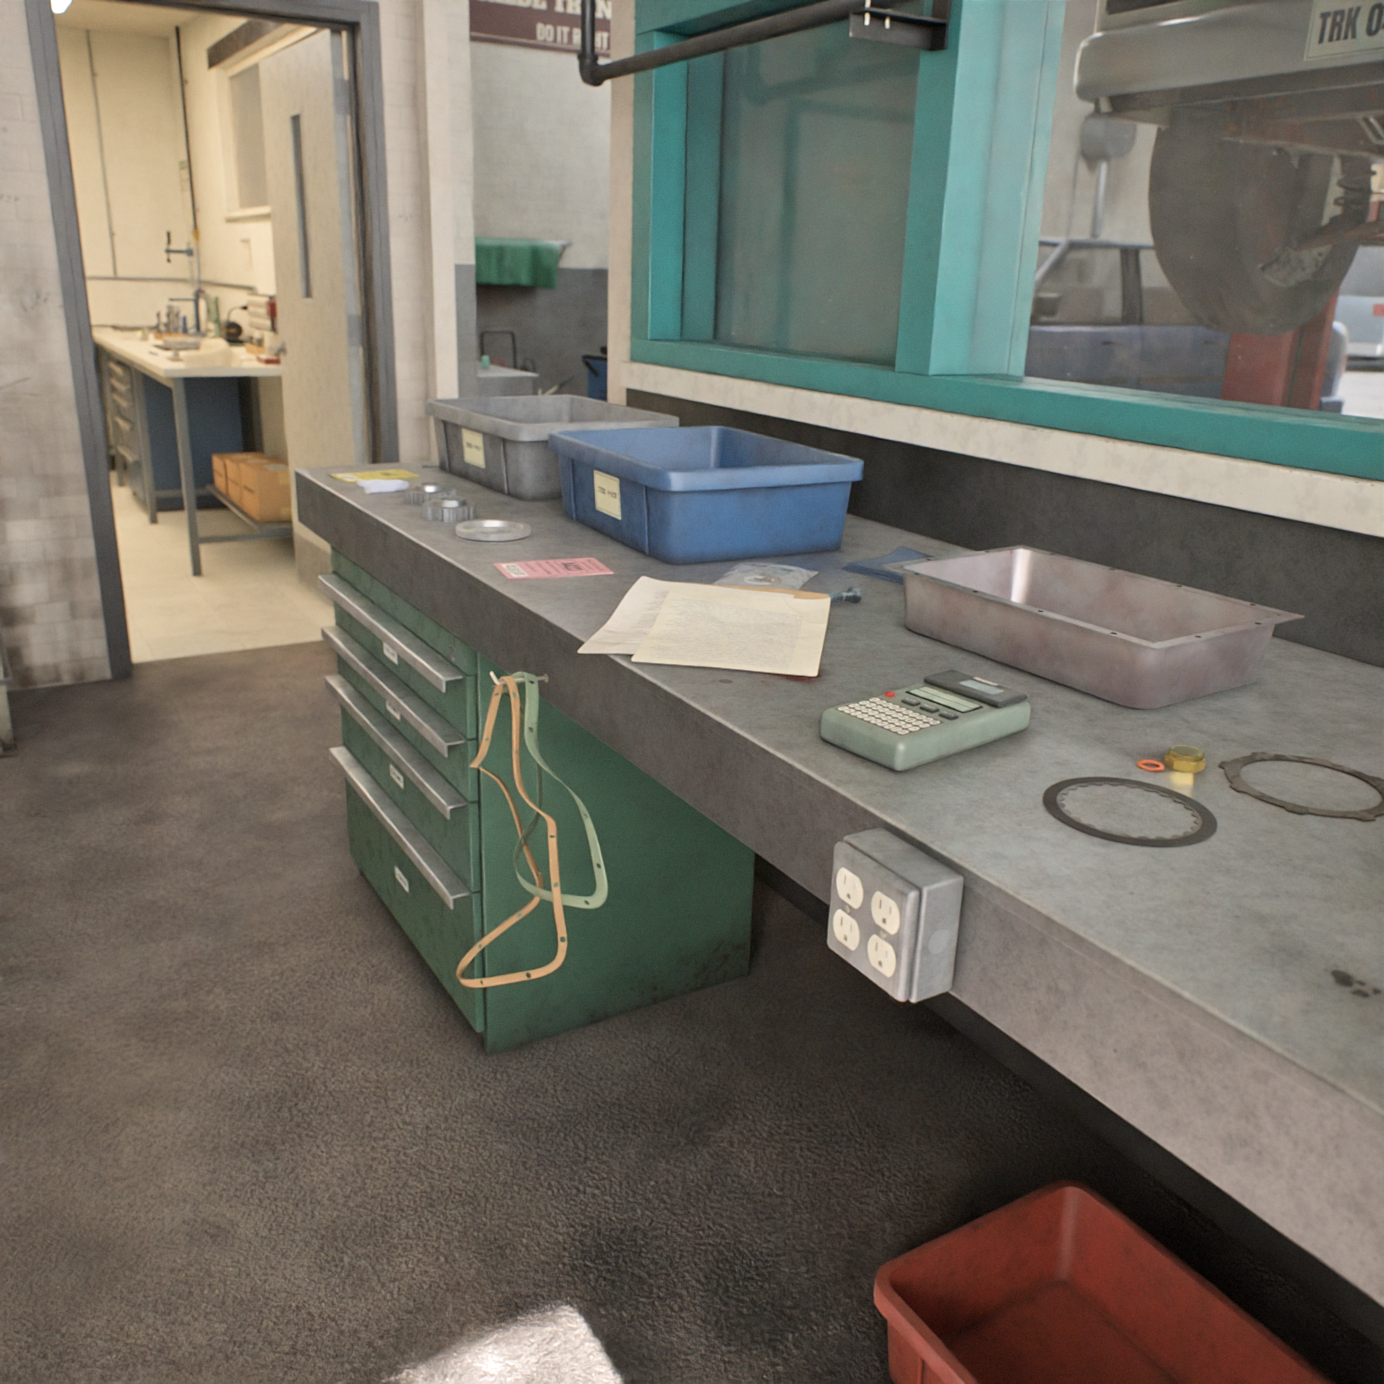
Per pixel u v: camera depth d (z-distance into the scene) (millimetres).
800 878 1165
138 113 7482
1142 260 11133
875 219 2456
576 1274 1723
